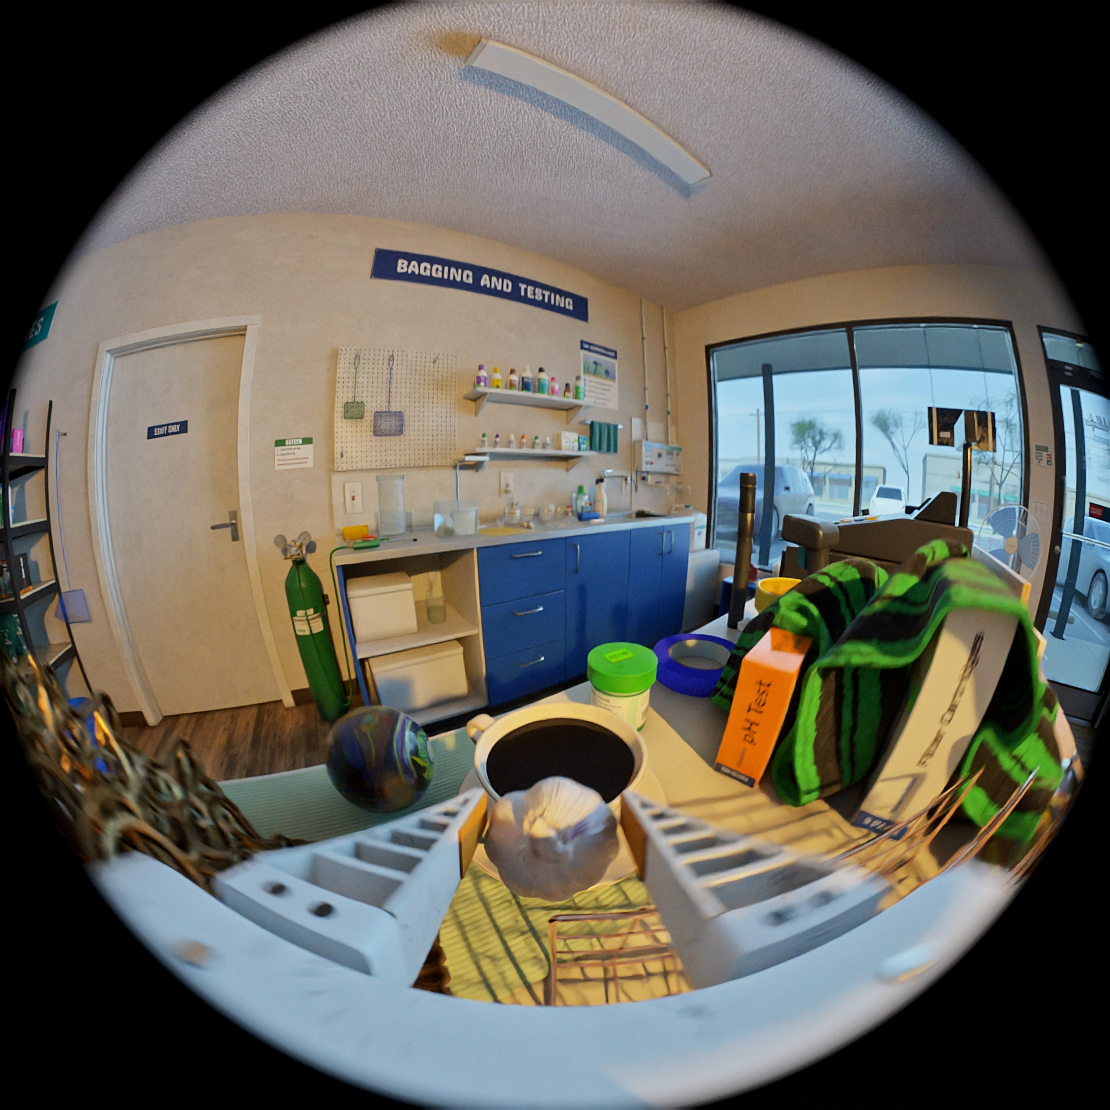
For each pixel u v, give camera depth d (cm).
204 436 107.8
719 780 22.3
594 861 8.8
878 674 17.2
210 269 78.7
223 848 8.8
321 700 136.4
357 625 126.6
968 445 31.0
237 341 106.5
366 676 168.5
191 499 108.7
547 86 50.3
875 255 107.9
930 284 92.1
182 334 81.7
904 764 12.1
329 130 51.2
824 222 101.8
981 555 44.9
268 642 135.3
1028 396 59.8
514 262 176.9
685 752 26.1
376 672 130.2
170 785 5.8
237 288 92.7
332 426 142.3
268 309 107.0
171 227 49.6
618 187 116.2
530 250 179.3
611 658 29.3
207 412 106.1
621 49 31.3
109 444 70.7
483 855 15.1
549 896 8.2
